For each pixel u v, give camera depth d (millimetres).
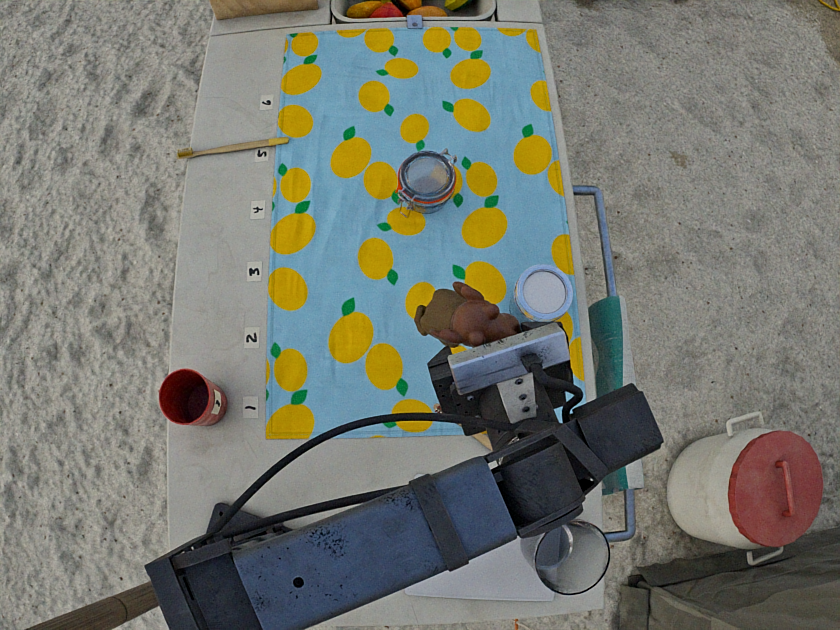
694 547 1492
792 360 1627
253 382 804
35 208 1738
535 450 410
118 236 1711
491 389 519
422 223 861
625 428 431
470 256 849
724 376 1615
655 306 1666
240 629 324
